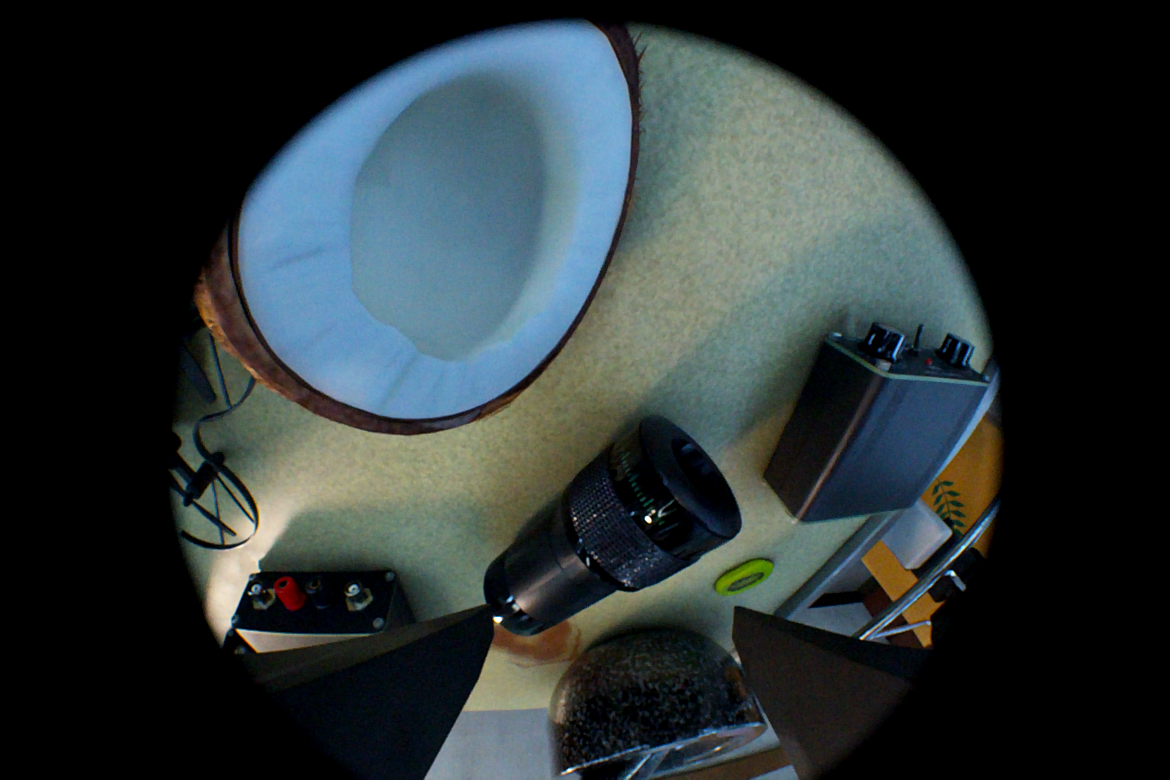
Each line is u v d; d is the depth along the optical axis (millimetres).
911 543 286
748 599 326
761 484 228
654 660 268
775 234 138
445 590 241
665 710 237
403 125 77
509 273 108
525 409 168
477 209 102
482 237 106
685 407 182
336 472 171
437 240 105
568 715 263
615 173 93
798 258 145
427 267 105
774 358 173
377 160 83
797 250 143
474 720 1328
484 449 177
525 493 199
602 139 82
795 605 336
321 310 57
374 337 69
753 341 166
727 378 176
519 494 199
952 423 163
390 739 55
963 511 435
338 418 73
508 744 1291
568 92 67
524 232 103
